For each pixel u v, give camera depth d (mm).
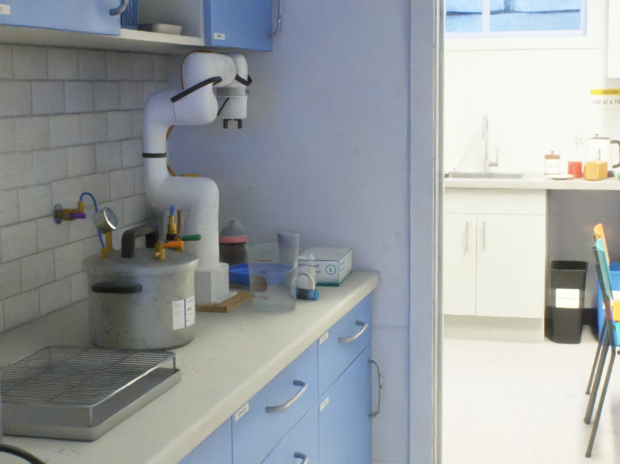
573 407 4931
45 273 2487
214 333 2291
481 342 6198
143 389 1854
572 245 6585
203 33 2570
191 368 2004
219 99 2759
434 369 3065
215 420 1756
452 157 6703
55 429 1600
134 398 1800
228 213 3164
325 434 2578
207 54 2545
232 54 2734
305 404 2394
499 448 4383
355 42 3011
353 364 2856
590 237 6552
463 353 5947
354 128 3040
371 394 3093
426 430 3080
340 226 3084
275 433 2175
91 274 2149
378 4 2982
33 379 1922
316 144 3073
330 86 3043
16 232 2360
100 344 2146
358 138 3041
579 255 6581
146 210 3035
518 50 6528
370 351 3066
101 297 2130
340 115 3046
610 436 4520
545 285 6245
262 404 2086
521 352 5957
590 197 6524
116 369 1949
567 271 6058
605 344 4623
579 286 6064
